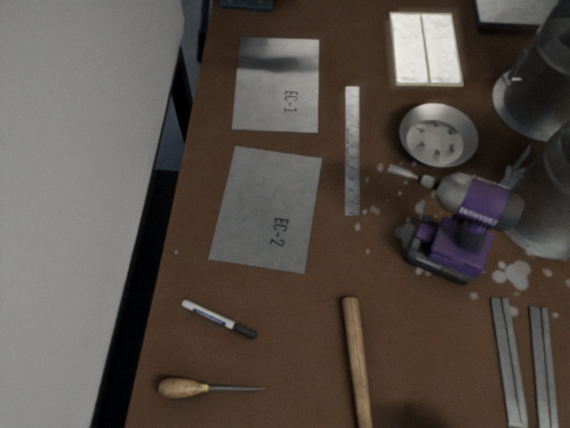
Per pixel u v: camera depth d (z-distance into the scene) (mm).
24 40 540
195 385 803
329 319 873
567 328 873
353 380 815
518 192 923
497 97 1086
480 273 838
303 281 902
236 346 851
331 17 1181
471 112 1069
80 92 687
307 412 808
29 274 595
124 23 826
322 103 1075
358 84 1098
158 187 1753
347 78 1105
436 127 1037
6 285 549
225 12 1183
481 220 735
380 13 1189
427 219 888
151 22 964
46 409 669
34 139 580
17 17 523
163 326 864
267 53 1130
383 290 897
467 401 819
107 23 757
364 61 1126
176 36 1150
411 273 912
